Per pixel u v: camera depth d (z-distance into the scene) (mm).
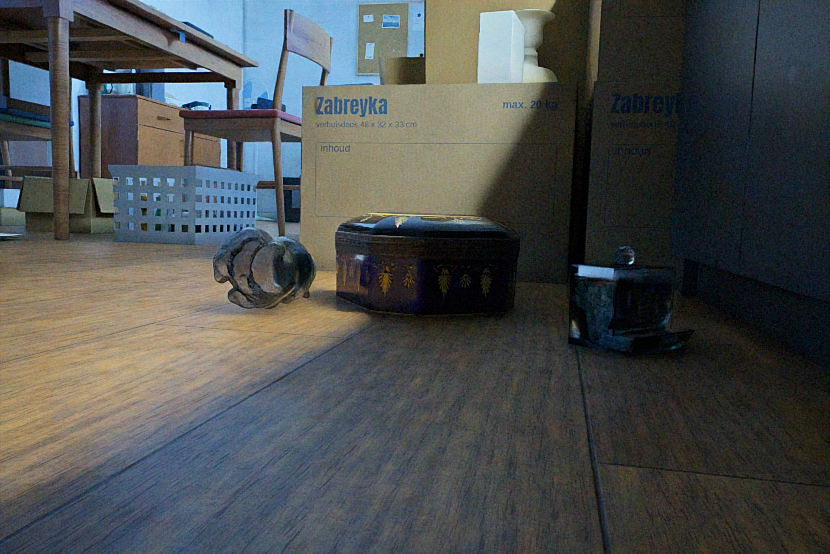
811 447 332
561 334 631
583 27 1395
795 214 483
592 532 234
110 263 1222
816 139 451
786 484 284
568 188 1093
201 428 331
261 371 450
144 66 2996
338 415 359
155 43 2279
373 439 323
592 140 1077
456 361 500
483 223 745
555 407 387
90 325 599
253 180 2179
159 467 280
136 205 1905
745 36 642
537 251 1114
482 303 733
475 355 524
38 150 3674
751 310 710
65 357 472
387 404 382
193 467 281
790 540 233
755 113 596
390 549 218
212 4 5358
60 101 1876
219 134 2542
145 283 930
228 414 355
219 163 4798
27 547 212
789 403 413
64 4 1859
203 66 2593
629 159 1068
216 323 630
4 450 293
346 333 600
